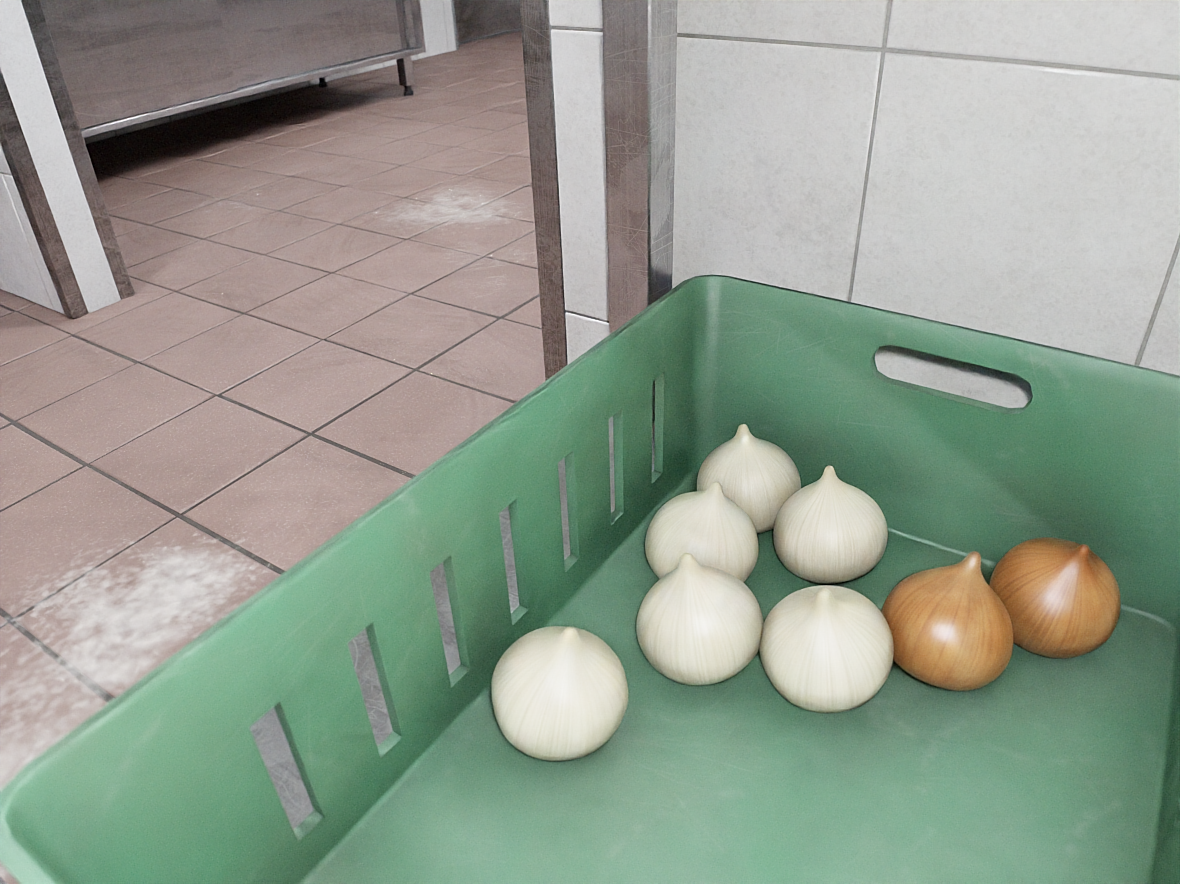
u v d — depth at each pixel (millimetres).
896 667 499
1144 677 484
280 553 923
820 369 572
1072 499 517
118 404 1206
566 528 628
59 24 1917
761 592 556
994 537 560
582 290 793
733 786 437
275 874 380
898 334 529
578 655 432
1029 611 480
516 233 1743
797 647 451
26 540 951
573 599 556
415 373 1254
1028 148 531
